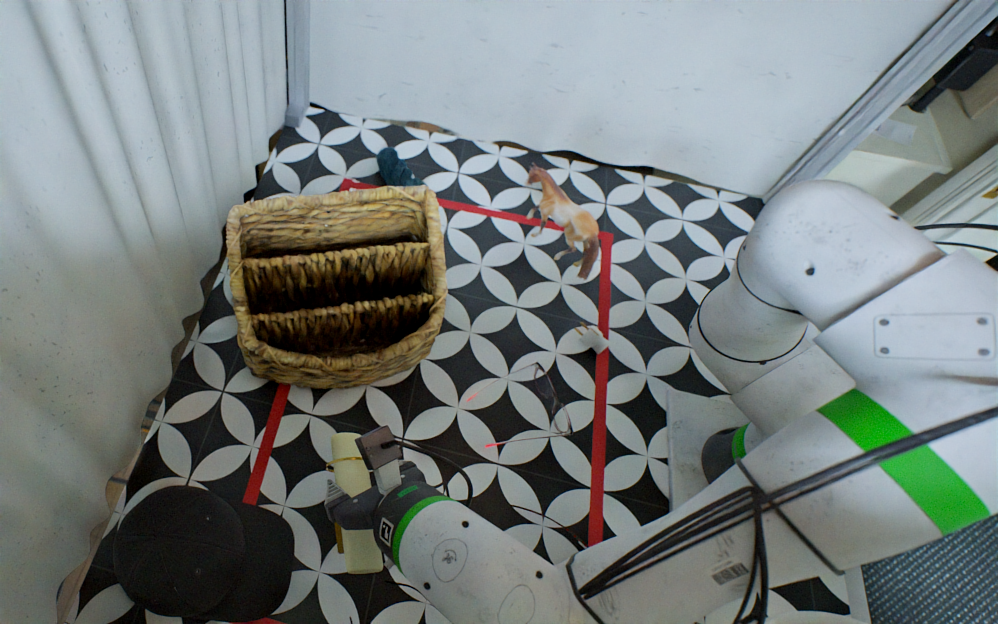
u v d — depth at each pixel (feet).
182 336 3.606
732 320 2.386
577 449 3.322
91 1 1.969
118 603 2.876
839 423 1.618
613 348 3.657
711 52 3.639
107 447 2.929
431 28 3.978
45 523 2.473
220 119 3.416
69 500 2.663
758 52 3.564
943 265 1.507
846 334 1.632
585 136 4.389
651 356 3.635
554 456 3.298
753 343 2.444
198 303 3.673
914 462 1.477
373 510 2.414
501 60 3.986
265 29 3.796
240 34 3.280
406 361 3.426
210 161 3.493
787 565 1.646
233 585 2.788
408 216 3.355
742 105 3.853
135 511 2.748
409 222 3.397
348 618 2.864
